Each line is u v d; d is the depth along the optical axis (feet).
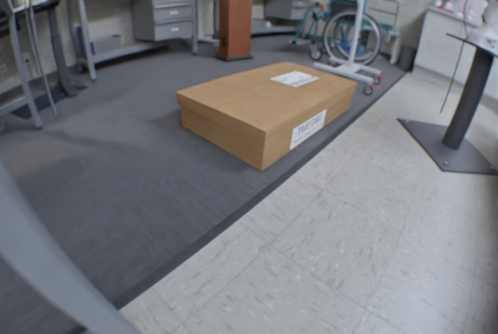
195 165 2.972
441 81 7.576
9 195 0.358
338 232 2.224
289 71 4.497
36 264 0.450
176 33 6.930
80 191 2.488
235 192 2.626
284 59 7.748
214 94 3.346
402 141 3.725
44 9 3.848
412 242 2.096
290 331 1.494
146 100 4.588
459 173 3.065
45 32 5.154
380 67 8.413
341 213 2.422
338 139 3.628
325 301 1.676
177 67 6.565
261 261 1.968
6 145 3.214
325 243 2.123
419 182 2.861
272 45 9.907
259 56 7.914
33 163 2.847
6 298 1.307
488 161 3.351
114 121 3.864
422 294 1.639
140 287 1.691
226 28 6.573
